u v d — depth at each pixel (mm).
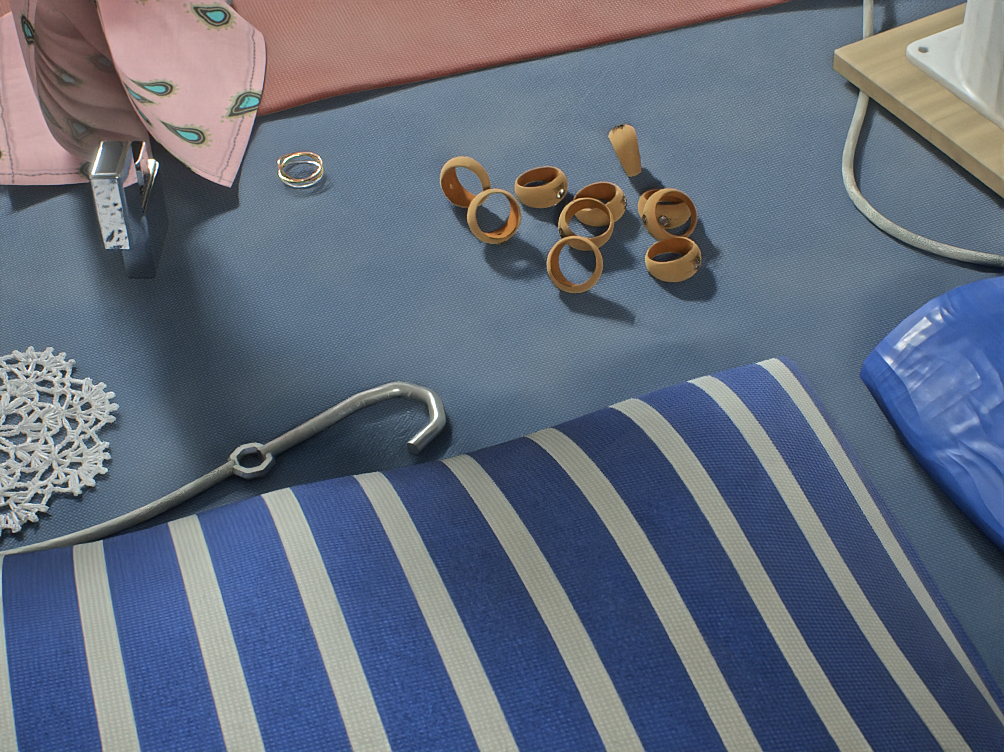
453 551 513
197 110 835
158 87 852
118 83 847
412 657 468
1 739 447
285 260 759
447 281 748
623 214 780
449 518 530
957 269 750
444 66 864
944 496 655
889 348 672
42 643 479
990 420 638
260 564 506
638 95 847
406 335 723
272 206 787
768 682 470
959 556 633
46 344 722
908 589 537
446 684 460
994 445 632
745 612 491
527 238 768
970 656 535
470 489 549
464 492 547
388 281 748
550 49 874
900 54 841
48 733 448
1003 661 599
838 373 704
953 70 822
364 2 910
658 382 701
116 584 509
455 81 857
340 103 845
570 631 476
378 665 466
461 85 854
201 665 469
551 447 569
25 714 454
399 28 890
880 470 665
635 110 838
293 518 529
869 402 692
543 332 724
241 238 771
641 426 568
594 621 478
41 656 474
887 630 509
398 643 473
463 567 505
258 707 454
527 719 449
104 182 687
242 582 499
